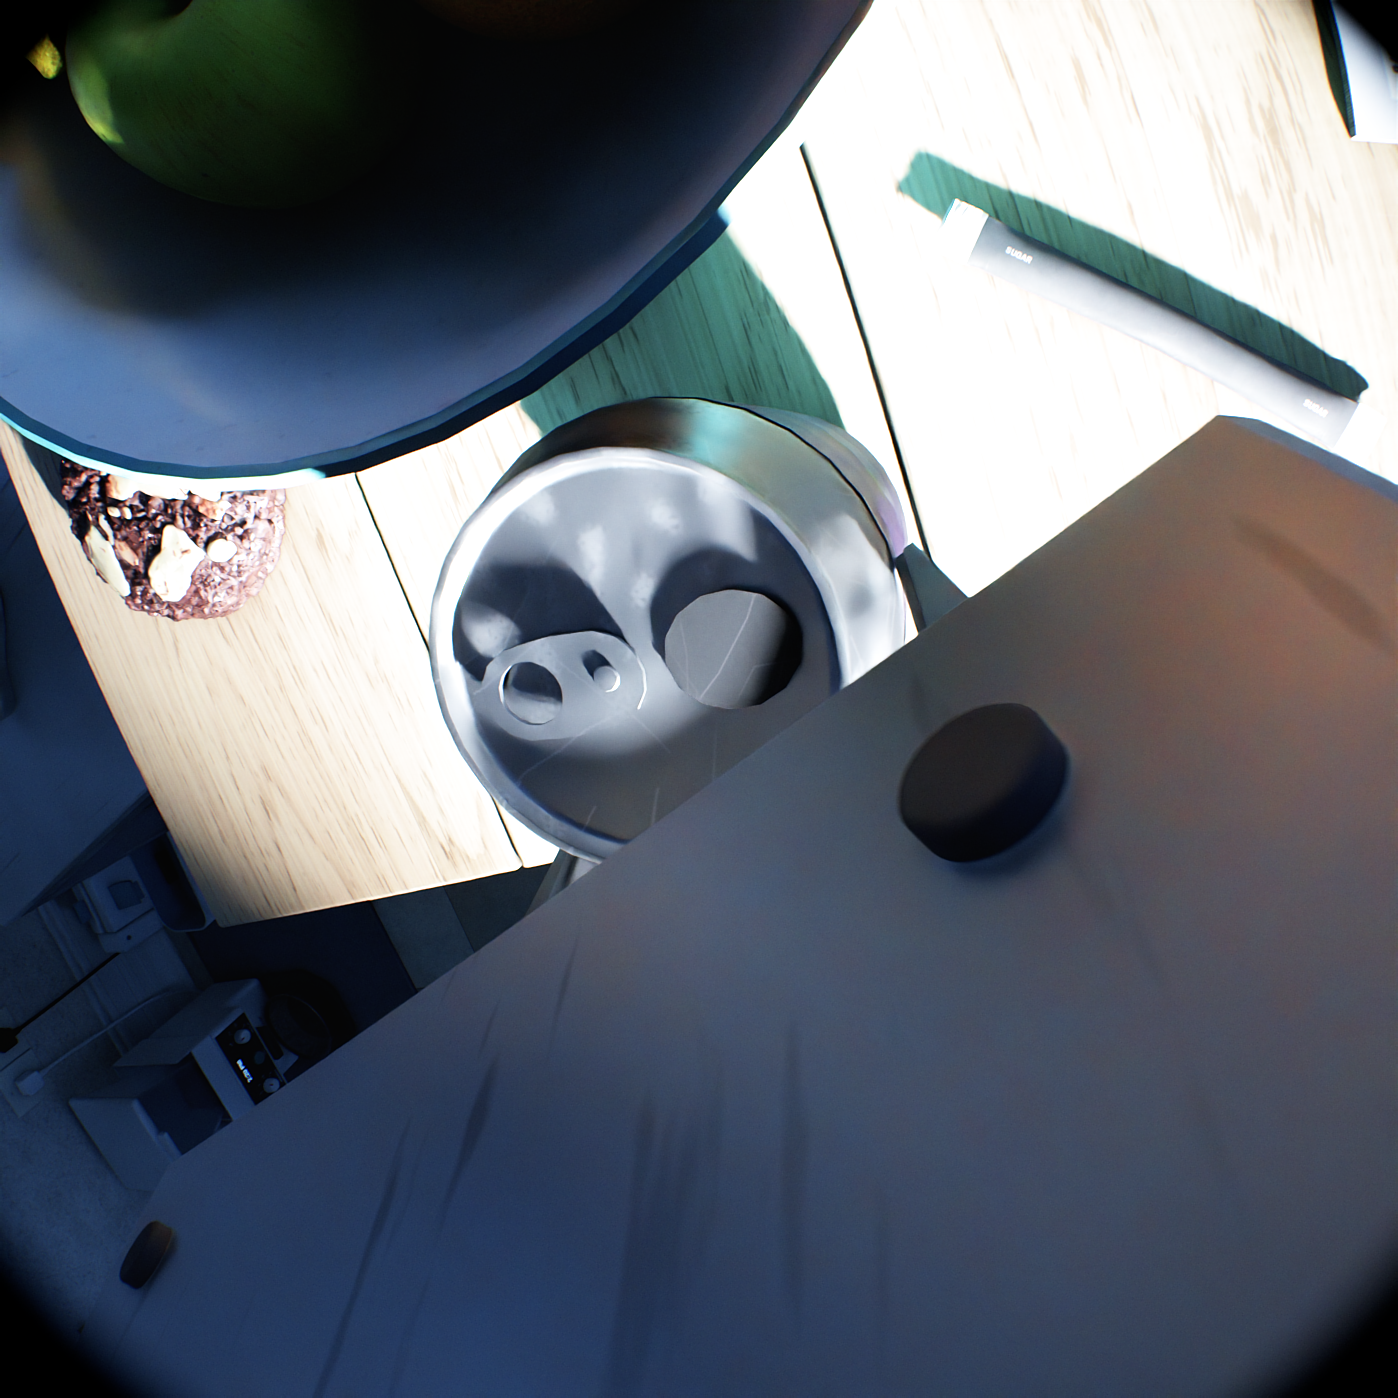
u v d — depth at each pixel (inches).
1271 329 6.59
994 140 6.69
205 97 5.34
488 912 48.85
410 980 52.08
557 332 4.88
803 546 3.46
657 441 3.69
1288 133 6.05
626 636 3.92
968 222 6.78
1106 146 6.48
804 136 4.08
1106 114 6.40
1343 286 6.32
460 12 5.60
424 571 9.34
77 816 19.11
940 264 7.12
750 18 5.66
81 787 18.73
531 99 7.23
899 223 7.09
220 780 11.18
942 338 7.31
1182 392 6.94
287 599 9.94
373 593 9.60
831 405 7.73
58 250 6.86
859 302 7.40
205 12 4.97
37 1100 45.63
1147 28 6.08
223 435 5.94
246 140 5.77
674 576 3.78
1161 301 6.58
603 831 4.33
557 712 4.15
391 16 6.00
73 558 10.68
